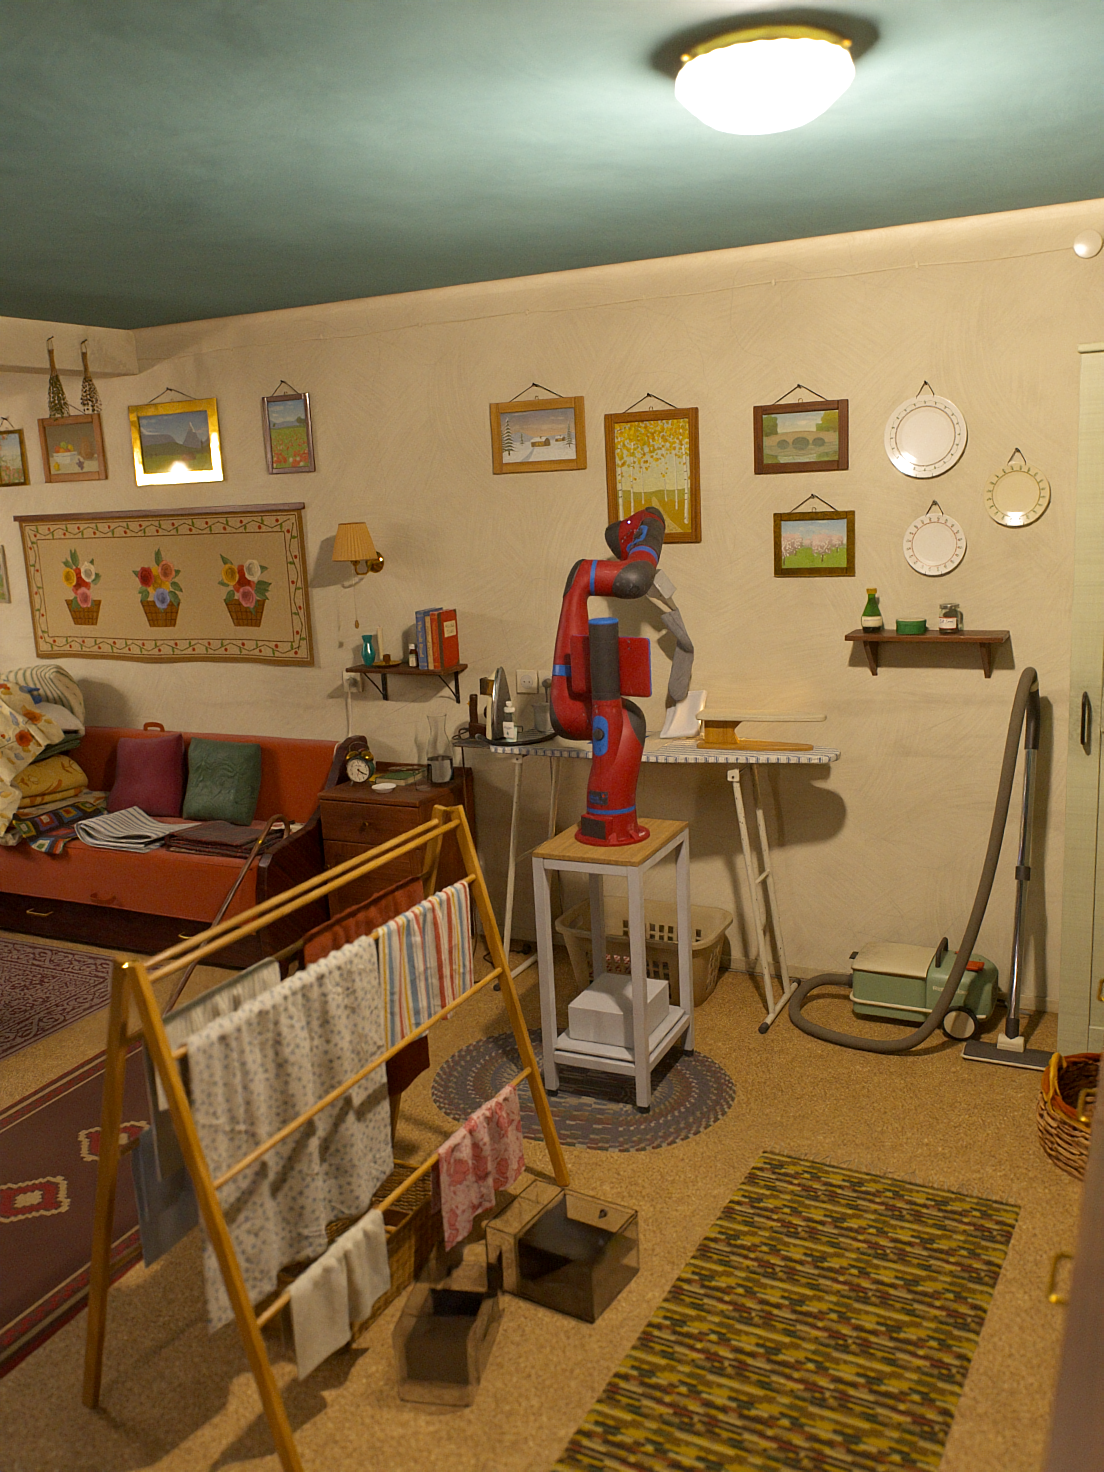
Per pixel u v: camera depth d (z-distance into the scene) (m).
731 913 4.304
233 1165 2.242
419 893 2.963
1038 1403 2.274
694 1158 3.146
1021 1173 3.007
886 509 3.793
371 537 4.658
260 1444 2.271
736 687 4.128
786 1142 3.199
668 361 4.006
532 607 4.411
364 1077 2.496
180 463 4.987
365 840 4.454
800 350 3.812
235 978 2.410
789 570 3.950
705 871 4.317
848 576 3.886
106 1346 2.557
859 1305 2.558
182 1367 2.483
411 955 2.731
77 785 5.190
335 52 1.937
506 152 2.574
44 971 4.621
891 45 2.036
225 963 4.539
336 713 4.900
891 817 3.981
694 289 3.921
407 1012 2.736
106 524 5.230
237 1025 2.220
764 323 3.844
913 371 3.677
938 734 3.861
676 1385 2.359
